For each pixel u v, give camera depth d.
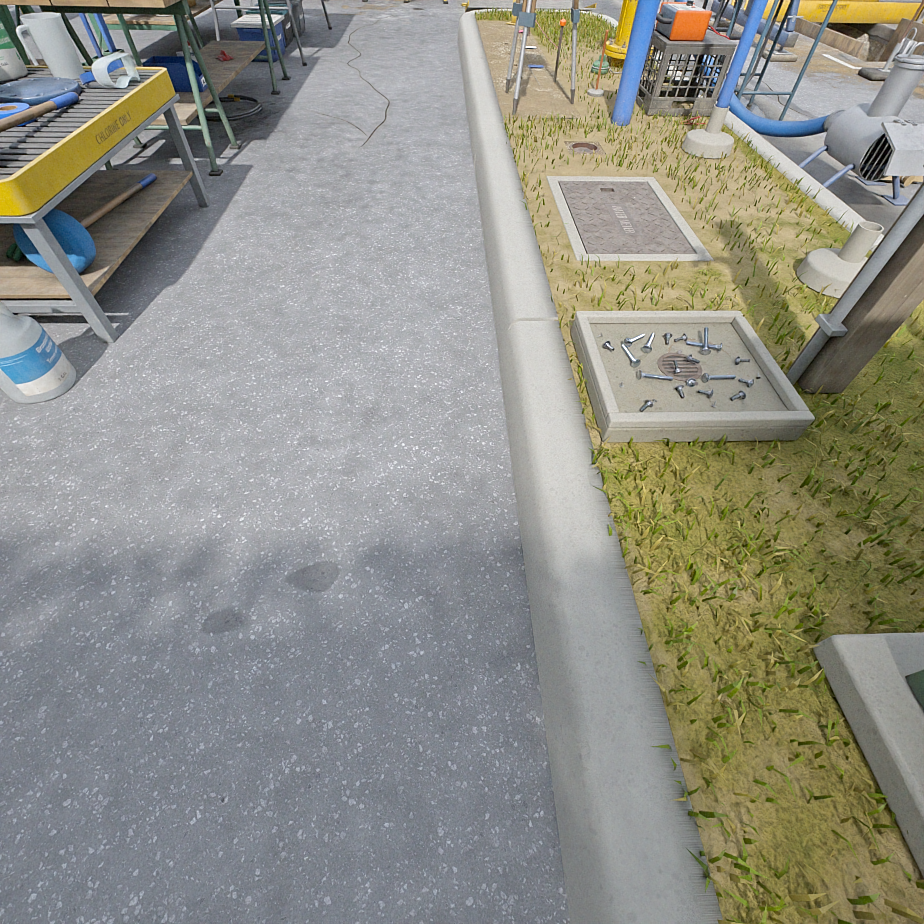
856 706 0.647
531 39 3.483
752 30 1.770
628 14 2.820
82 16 2.845
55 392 1.244
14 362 1.146
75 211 1.632
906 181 2.214
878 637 0.684
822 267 1.358
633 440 0.984
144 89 1.528
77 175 1.242
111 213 1.628
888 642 0.679
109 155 1.363
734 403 1.007
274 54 3.477
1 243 1.486
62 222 1.276
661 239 1.571
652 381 1.046
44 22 1.442
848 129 2.038
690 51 2.195
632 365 1.068
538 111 2.398
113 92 1.488
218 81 2.445
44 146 1.184
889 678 0.648
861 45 3.905
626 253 1.507
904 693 0.636
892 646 0.676
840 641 0.680
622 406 0.995
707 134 2.024
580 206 1.719
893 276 0.878
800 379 1.109
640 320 1.173
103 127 1.340
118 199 1.586
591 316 1.160
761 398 1.018
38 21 1.435
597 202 1.743
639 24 2.012
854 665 0.659
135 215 1.622
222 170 2.208
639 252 1.513
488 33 3.588
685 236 1.585
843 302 0.955
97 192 1.731
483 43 3.373
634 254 1.498
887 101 1.920
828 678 0.694
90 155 1.288
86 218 1.443
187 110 2.142
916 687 0.628
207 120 2.662
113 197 1.707
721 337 1.152
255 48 2.915
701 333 1.161
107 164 2.153
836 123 2.098
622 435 0.970
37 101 1.378
